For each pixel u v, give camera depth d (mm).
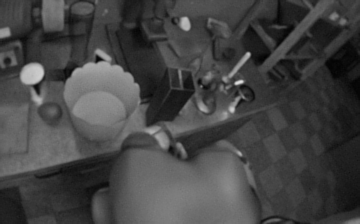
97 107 602
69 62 641
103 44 732
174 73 511
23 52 510
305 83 2797
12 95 504
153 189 89
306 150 2075
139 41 756
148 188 89
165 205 85
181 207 87
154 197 86
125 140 120
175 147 166
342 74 3810
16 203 835
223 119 761
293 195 1700
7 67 472
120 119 612
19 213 818
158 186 91
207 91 801
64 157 496
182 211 85
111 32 749
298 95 2539
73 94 545
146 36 595
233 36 1079
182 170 104
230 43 1031
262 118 2033
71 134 534
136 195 87
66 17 706
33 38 607
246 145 1786
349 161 1889
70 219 1016
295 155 1965
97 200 113
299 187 1775
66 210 1036
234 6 1064
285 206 1608
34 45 598
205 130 853
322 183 1930
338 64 3860
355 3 1482
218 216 88
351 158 1864
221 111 777
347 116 2999
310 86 2828
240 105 750
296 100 2458
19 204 865
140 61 709
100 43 729
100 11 767
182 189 94
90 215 1081
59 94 575
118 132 554
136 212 83
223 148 114
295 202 1668
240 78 896
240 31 1222
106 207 109
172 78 527
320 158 2115
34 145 473
